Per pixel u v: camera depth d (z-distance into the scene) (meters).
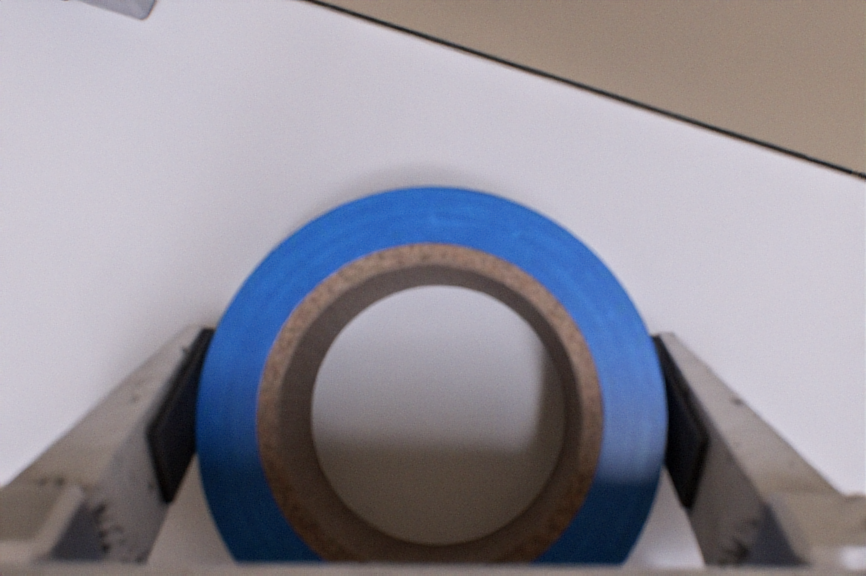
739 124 0.157
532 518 0.134
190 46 0.171
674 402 0.126
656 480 0.124
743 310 0.155
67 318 0.161
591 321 0.129
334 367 0.157
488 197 0.133
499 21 0.151
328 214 0.134
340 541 0.126
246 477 0.127
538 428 0.153
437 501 0.151
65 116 0.170
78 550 0.089
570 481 0.124
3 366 0.160
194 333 0.137
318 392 0.156
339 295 0.133
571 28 0.144
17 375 0.160
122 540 0.105
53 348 0.160
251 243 0.162
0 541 0.082
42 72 0.172
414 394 0.155
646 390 0.126
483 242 0.132
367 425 0.154
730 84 0.143
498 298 0.152
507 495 0.151
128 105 0.169
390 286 0.148
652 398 0.126
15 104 0.171
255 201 0.164
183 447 0.124
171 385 0.123
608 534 0.122
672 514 0.149
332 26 0.171
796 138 0.154
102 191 0.166
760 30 0.124
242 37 0.171
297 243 0.133
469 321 0.157
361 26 0.170
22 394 0.159
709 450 0.115
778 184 0.160
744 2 0.118
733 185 0.160
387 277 0.139
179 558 0.151
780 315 0.155
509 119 0.165
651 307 0.156
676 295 0.156
